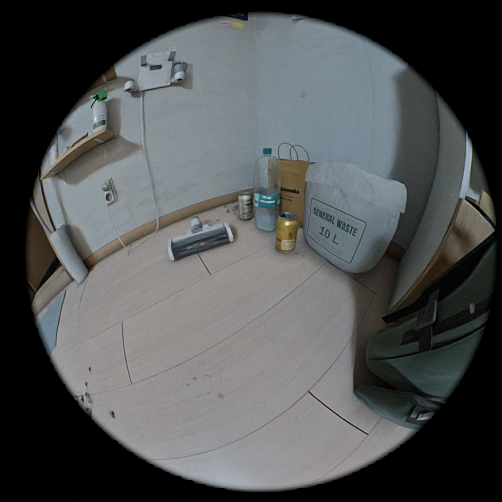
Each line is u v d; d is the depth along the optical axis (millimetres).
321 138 456
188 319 279
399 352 90
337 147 427
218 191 772
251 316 293
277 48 209
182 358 206
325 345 230
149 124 335
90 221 336
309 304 310
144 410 88
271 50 234
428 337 52
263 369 203
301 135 517
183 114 406
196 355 217
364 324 249
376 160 332
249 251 470
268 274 390
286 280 371
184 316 284
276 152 685
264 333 262
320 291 337
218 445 73
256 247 486
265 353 228
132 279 361
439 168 122
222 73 336
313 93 336
